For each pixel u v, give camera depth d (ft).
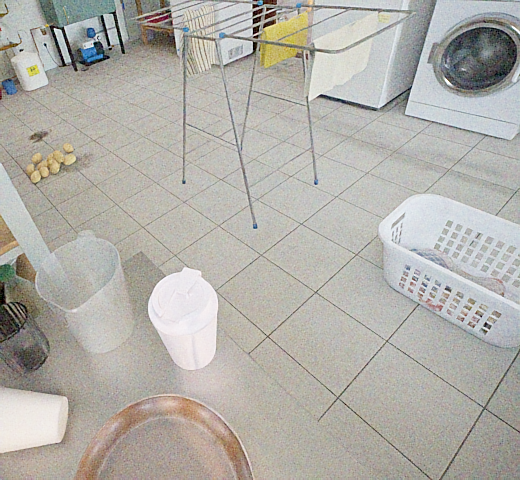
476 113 6.958
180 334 1.386
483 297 3.688
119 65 14.319
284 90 10.109
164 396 1.486
